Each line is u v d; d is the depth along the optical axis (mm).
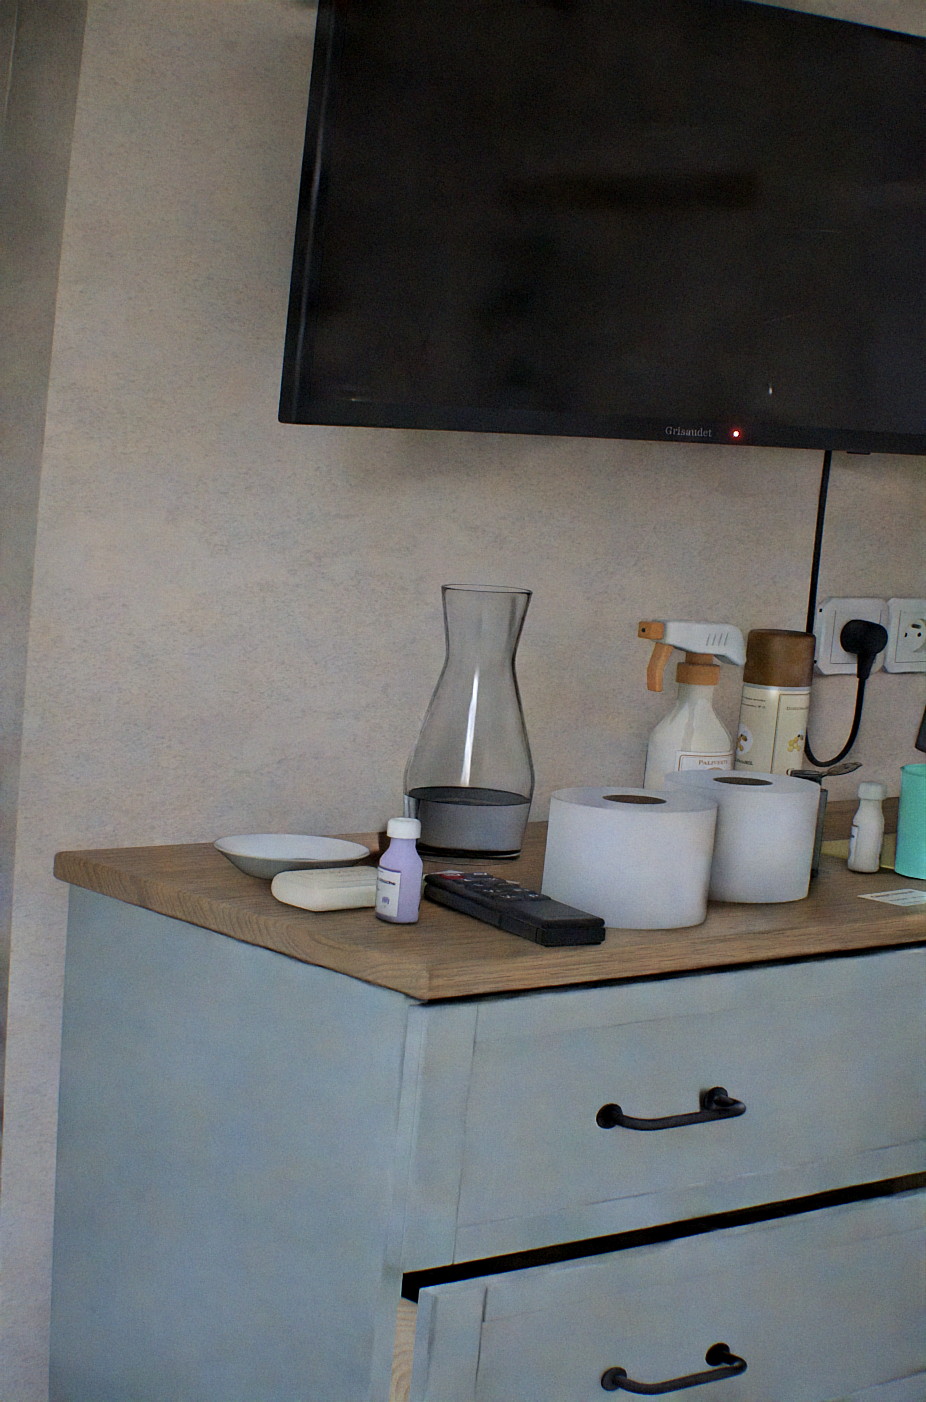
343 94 1895
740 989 1894
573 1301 1802
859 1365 2012
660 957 1820
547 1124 1811
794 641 2283
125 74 1955
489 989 1733
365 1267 1779
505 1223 1799
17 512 2005
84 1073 2030
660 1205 1887
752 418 2193
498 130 1985
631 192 2074
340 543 2154
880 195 2239
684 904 1871
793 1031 1942
